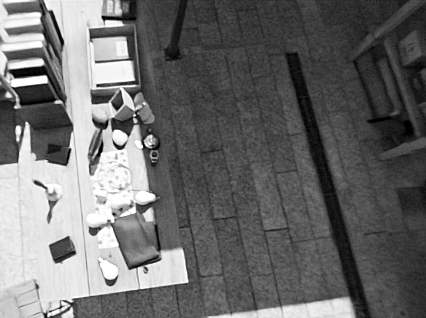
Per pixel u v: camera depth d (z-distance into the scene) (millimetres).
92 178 782
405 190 1555
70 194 780
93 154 731
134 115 819
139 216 752
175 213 769
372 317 1435
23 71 622
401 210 1538
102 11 877
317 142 1616
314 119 1648
